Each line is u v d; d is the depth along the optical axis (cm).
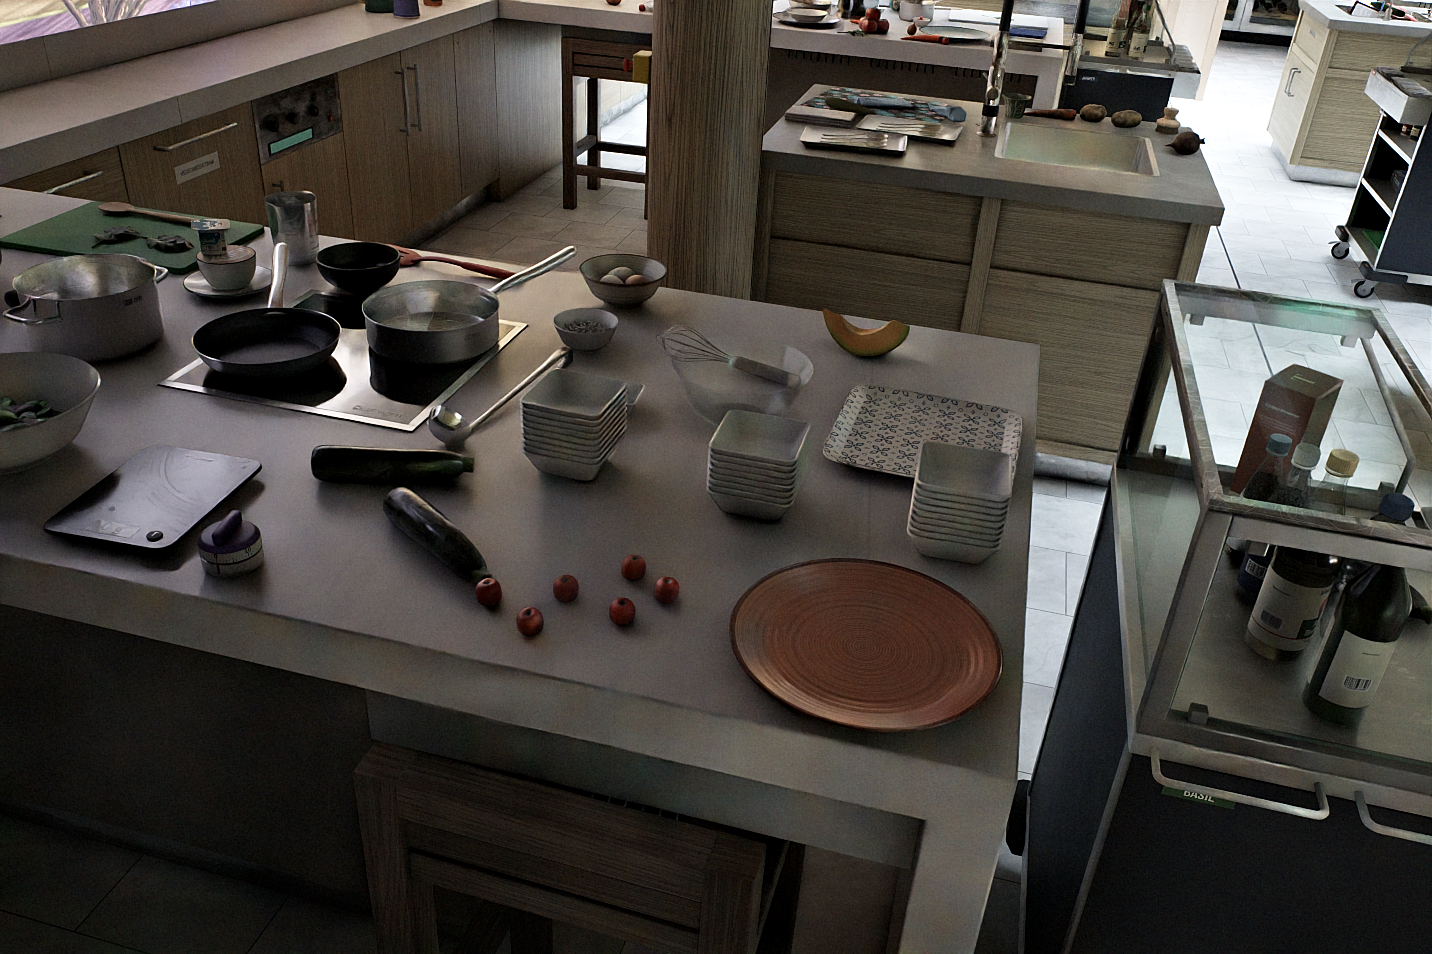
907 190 318.0
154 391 171.2
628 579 136.0
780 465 143.4
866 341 195.3
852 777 116.9
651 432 169.1
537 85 572.4
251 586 131.6
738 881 117.4
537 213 543.5
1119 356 324.8
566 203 550.3
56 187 287.4
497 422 169.0
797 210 328.7
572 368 186.3
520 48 545.6
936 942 125.0
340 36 414.8
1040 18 543.7
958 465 146.7
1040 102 472.8
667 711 119.1
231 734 183.8
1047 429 340.7
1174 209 299.2
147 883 205.2
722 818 133.0
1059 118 374.6
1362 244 524.1
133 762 194.0
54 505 143.5
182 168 335.8
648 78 307.6
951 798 114.8
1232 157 716.9
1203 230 301.7
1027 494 159.7
